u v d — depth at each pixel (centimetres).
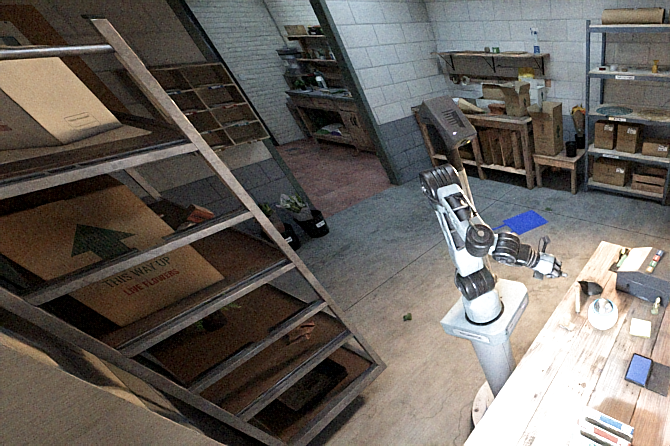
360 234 334.6
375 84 366.3
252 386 136.3
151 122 105.4
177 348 153.0
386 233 335.2
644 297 126.8
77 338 85.7
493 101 390.2
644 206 371.1
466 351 215.2
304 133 601.8
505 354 138.7
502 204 381.8
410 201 392.6
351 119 493.9
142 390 121.2
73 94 93.1
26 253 81.8
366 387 195.6
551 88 391.1
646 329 115.3
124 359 94.3
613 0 309.2
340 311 152.0
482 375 200.6
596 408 93.6
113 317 97.4
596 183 396.3
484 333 116.0
